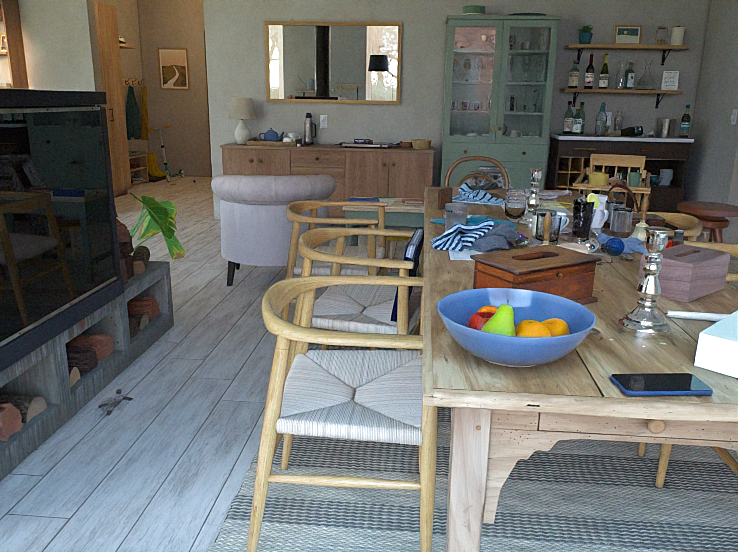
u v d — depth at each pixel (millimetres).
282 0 5971
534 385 1122
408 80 6069
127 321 2996
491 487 1254
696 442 1191
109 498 2037
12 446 2171
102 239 2712
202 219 6635
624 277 1825
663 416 1067
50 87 6379
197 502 2025
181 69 9680
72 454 2281
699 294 1633
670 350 1290
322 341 1503
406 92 6101
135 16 9442
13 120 2094
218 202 6553
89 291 2607
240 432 2450
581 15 5789
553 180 5875
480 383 1126
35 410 2346
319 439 2399
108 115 7539
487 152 5815
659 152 5635
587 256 1569
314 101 6169
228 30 6085
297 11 5986
